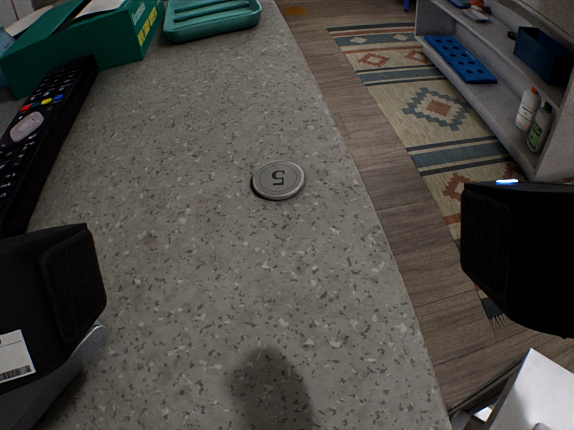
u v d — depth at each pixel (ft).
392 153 4.947
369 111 5.552
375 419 0.381
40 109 0.743
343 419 0.386
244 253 0.539
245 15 0.967
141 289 0.515
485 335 3.288
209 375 0.432
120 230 0.586
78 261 0.205
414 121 5.321
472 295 3.579
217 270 0.525
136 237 0.574
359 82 6.079
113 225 0.594
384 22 7.693
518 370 1.673
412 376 0.408
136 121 0.773
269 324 0.470
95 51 0.918
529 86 4.730
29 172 0.617
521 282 0.165
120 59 0.956
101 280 0.232
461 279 3.711
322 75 6.291
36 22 1.018
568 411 1.418
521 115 4.424
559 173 4.294
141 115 0.785
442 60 5.784
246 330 0.467
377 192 4.548
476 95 5.096
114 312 0.494
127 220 0.598
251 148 0.675
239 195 0.608
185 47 0.983
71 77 0.820
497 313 3.396
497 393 2.033
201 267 0.530
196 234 0.567
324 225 0.557
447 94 5.730
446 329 3.396
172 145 0.705
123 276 0.530
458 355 3.211
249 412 0.400
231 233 0.563
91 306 0.213
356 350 0.437
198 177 0.642
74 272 0.198
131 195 0.633
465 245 0.224
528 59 3.828
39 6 1.883
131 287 0.518
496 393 2.049
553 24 2.910
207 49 0.955
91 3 0.926
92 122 0.799
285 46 0.920
